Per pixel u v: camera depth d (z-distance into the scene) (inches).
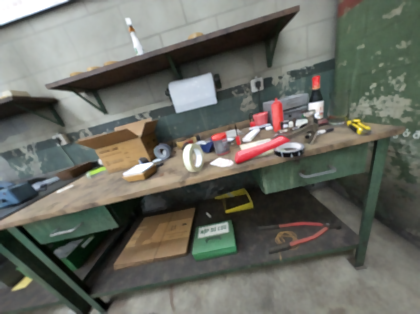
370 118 32.79
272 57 35.71
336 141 18.80
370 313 23.57
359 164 20.51
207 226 36.85
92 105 37.84
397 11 24.32
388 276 27.04
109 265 36.72
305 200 40.14
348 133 20.20
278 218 36.86
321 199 48.23
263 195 46.67
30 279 39.01
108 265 36.80
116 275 33.62
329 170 19.21
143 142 32.38
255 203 44.16
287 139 19.10
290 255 28.08
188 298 31.90
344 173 21.00
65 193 28.16
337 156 19.94
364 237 26.10
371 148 34.23
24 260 26.55
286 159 18.96
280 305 27.14
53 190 32.83
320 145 18.91
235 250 30.66
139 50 31.00
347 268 29.68
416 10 22.27
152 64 32.63
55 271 27.43
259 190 49.64
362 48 30.88
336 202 45.56
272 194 46.00
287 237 31.60
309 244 29.07
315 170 20.69
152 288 35.76
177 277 29.68
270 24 28.97
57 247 45.55
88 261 39.72
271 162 19.07
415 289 24.72
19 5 31.91
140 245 38.32
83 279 35.01
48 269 29.36
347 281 27.85
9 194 27.78
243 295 29.92
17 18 32.68
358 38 31.16
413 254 29.07
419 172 26.67
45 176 47.81
